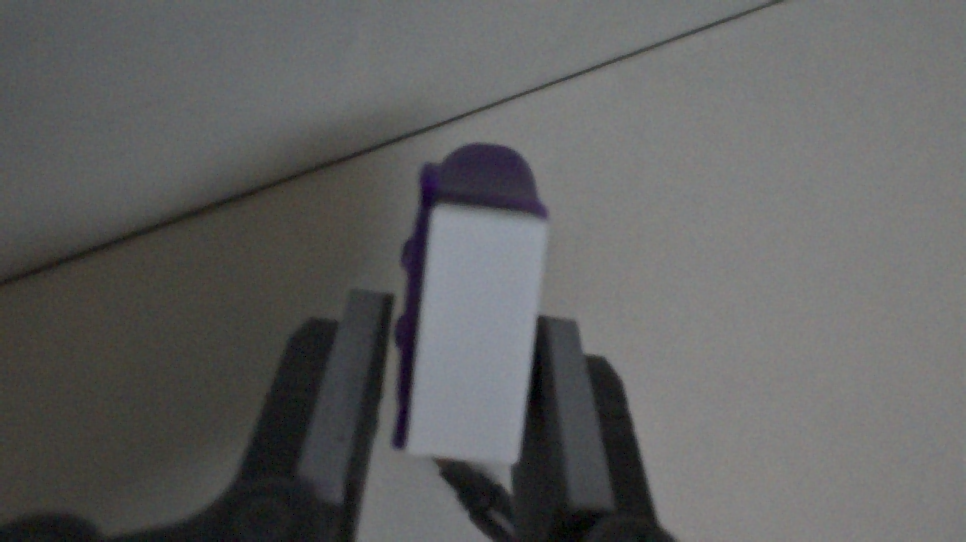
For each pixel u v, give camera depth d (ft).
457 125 0.623
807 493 0.646
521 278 0.242
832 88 0.697
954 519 0.672
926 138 0.711
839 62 0.702
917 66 0.719
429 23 0.396
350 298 0.316
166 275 0.564
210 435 0.558
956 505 0.674
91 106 0.326
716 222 0.658
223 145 0.454
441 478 0.587
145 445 0.548
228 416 0.561
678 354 0.638
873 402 0.669
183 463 0.552
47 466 0.534
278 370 0.287
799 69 0.693
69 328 0.547
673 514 0.621
